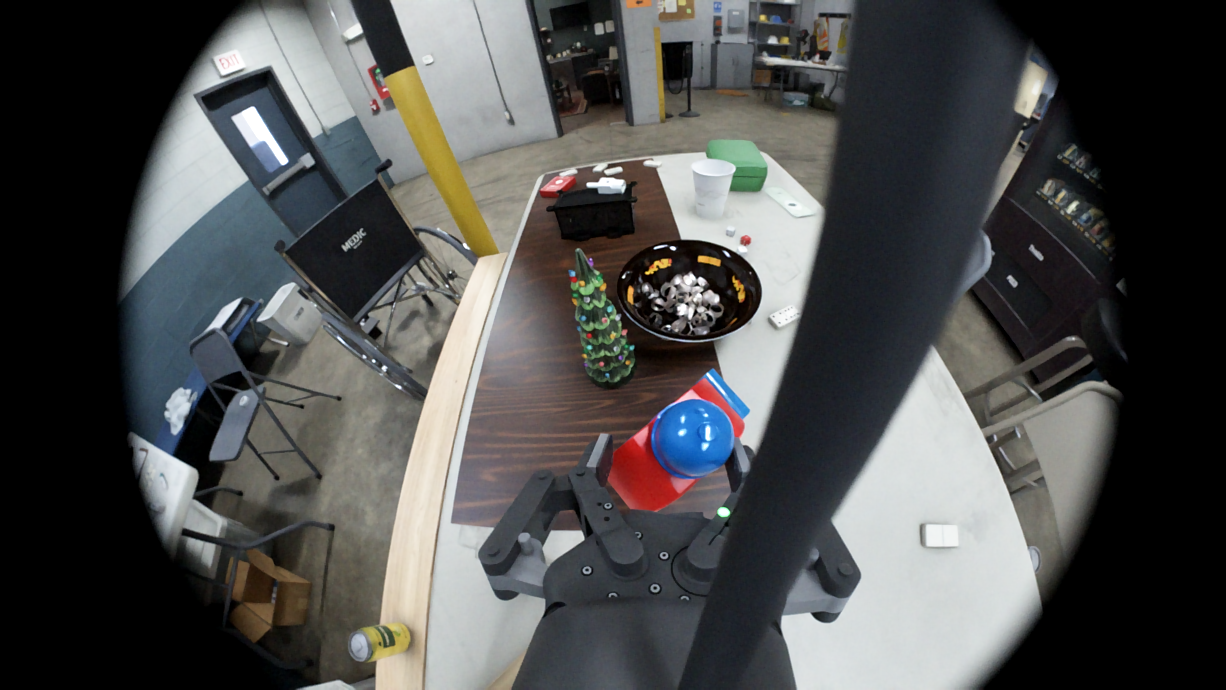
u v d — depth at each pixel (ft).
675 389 1.235
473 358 2.689
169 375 3.142
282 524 2.915
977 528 0.639
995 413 2.556
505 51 8.631
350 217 2.703
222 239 4.648
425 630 1.303
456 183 3.858
